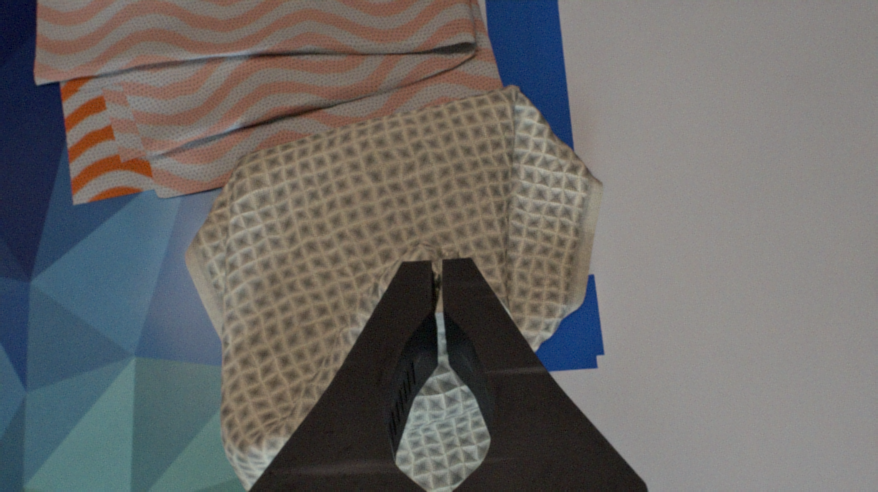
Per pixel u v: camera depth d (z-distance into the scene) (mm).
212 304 256
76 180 270
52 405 253
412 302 171
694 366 265
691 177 282
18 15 285
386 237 251
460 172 254
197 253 256
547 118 284
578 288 261
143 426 252
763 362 266
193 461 250
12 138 274
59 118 276
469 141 255
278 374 240
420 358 172
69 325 259
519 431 139
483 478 131
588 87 288
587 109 286
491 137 257
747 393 264
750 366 266
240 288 243
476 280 176
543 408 143
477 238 252
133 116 272
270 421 229
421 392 213
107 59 273
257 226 245
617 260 273
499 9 294
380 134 255
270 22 277
